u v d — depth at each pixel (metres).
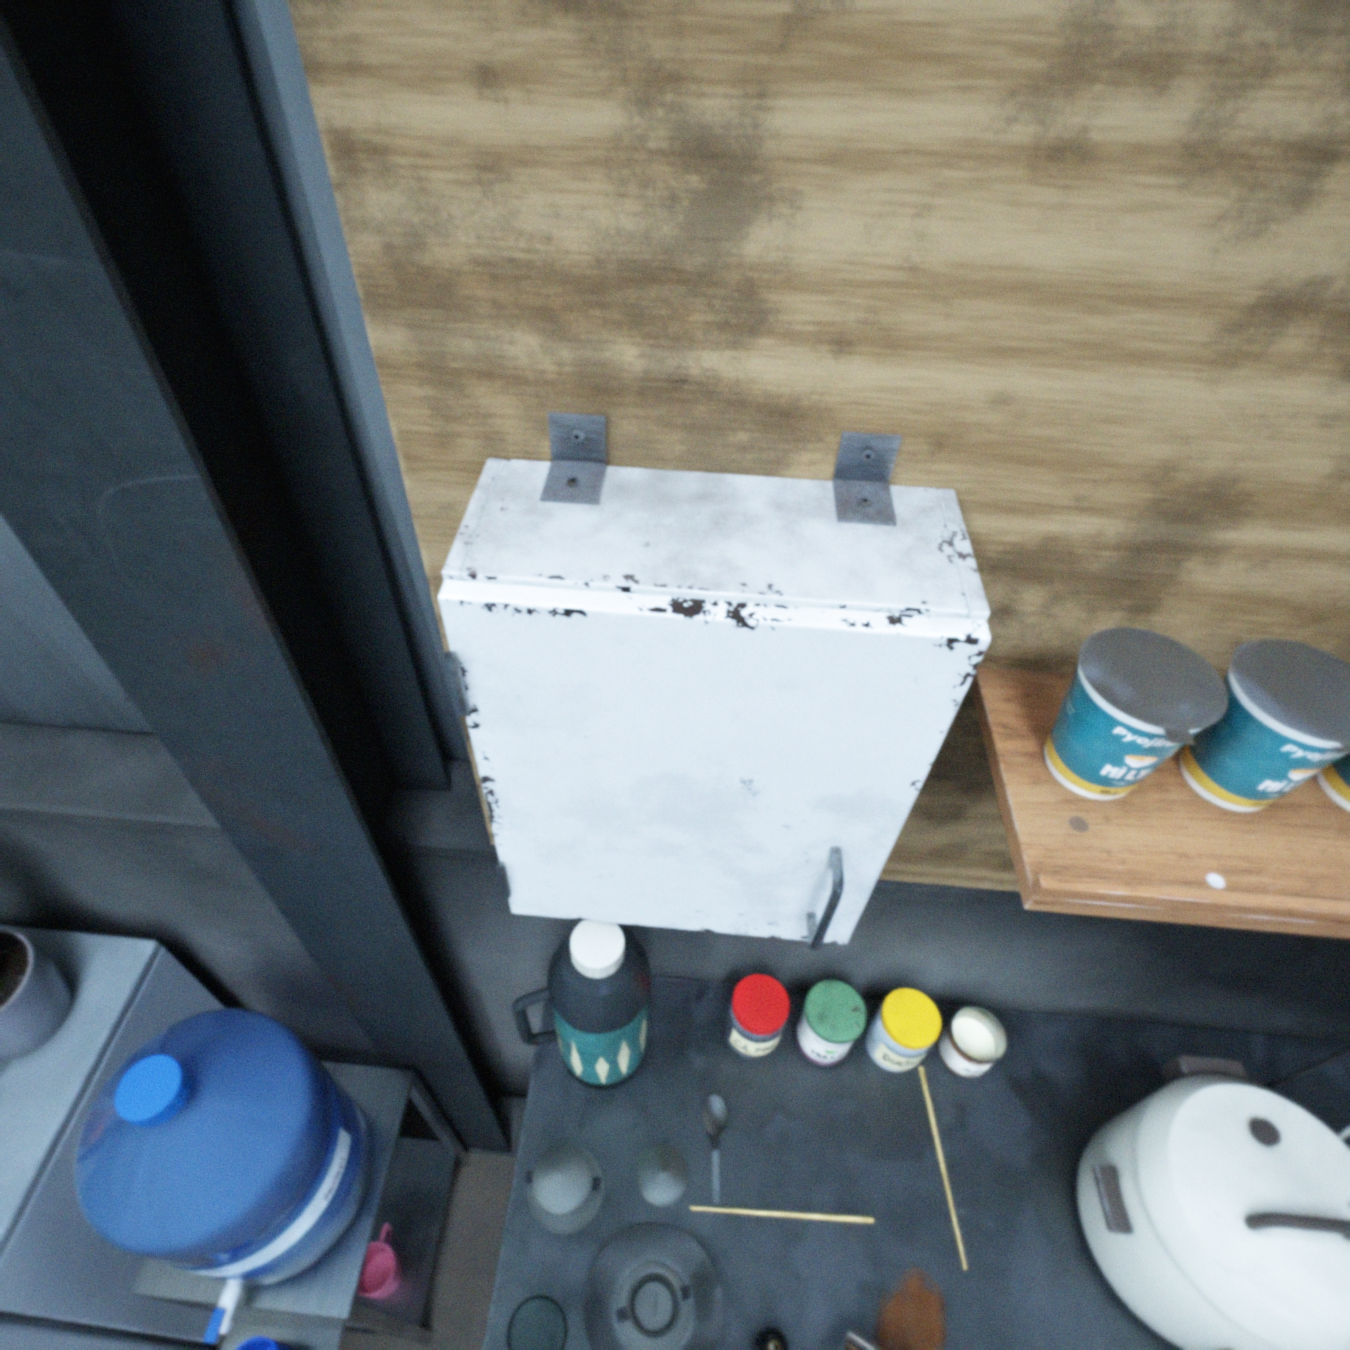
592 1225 1.049
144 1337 1.331
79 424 0.468
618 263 0.487
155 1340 1.363
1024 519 0.594
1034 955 1.111
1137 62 0.395
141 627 0.595
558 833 0.687
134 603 0.577
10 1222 1.010
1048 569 0.626
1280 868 0.576
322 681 0.836
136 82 0.503
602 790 0.633
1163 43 0.389
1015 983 1.182
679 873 0.719
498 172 0.456
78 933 1.261
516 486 0.568
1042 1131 1.134
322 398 0.658
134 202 0.516
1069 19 0.386
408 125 0.443
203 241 0.571
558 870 0.735
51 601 0.949
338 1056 1.760
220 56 0.492
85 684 1.060
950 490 0.576
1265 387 0.507
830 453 0.568
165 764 1.097
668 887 0.740
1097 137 0.419
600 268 0.490
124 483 0.497
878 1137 1.125
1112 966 1.114
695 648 0.506
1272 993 1.132
